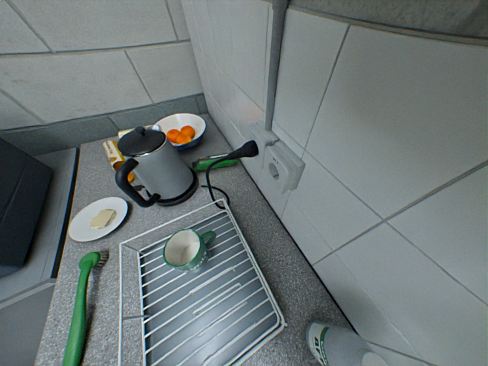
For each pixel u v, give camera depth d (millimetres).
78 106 703
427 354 234
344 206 249
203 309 397
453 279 170
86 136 785
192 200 581
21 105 648
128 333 384
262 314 388
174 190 533
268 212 544
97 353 370
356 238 256
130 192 424
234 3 315
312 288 418
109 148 676
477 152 124
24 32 551
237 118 525
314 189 299
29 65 594
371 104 167
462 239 150
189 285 425
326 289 435
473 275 155
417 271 194
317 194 296
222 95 576
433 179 149
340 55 177
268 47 271
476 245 145
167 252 364
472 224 141
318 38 192
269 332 347
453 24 120
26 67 595
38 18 544
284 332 373
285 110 288
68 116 714
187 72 772
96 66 646
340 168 228
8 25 537
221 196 588
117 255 481
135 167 429
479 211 135
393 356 297
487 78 112
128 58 664
